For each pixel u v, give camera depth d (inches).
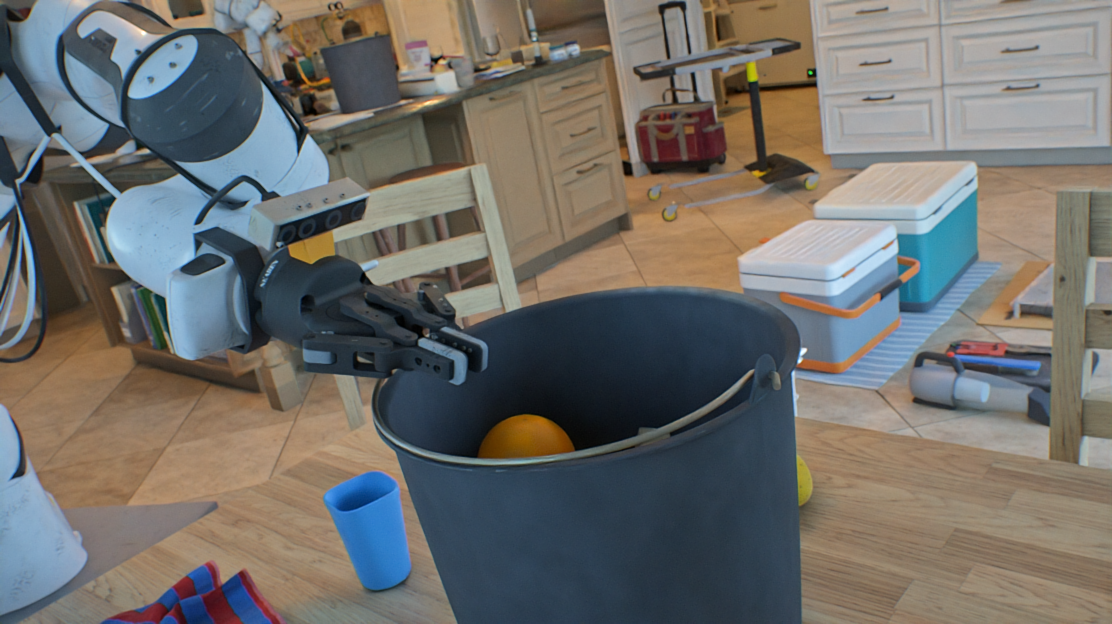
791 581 25.58
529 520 21.77
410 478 24.10
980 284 130.96
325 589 36.86
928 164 137.08
